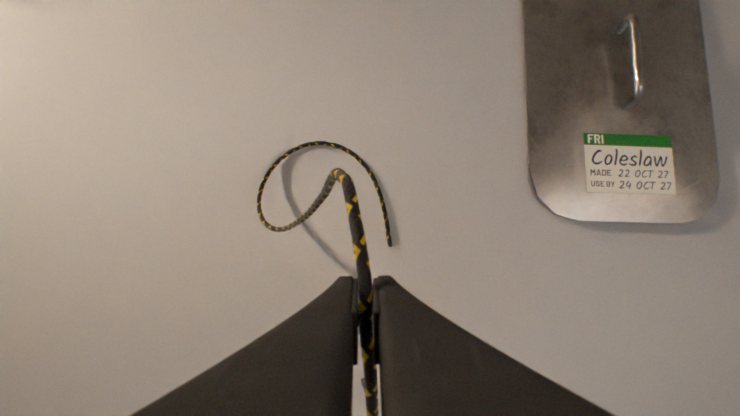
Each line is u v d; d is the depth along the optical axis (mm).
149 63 441
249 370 91
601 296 421
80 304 402
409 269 418
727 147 450
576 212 425
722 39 470
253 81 442
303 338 103
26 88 433
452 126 443
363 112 441
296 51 449
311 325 108
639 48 419
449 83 450
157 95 436
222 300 408
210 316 405
